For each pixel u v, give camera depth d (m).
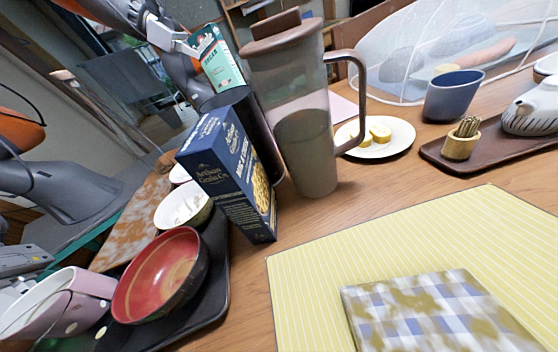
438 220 0.261
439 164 0.316
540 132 0.304
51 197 0.763
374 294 0.210
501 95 0.403
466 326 0.181
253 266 0.294
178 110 3.884
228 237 0.327
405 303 0.199
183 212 0.400
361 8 1.618
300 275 0.261
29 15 3.005
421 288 0.204
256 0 1.479
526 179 0.275
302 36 0.181
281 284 0.261
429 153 0.342
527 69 0.436
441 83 0.392
